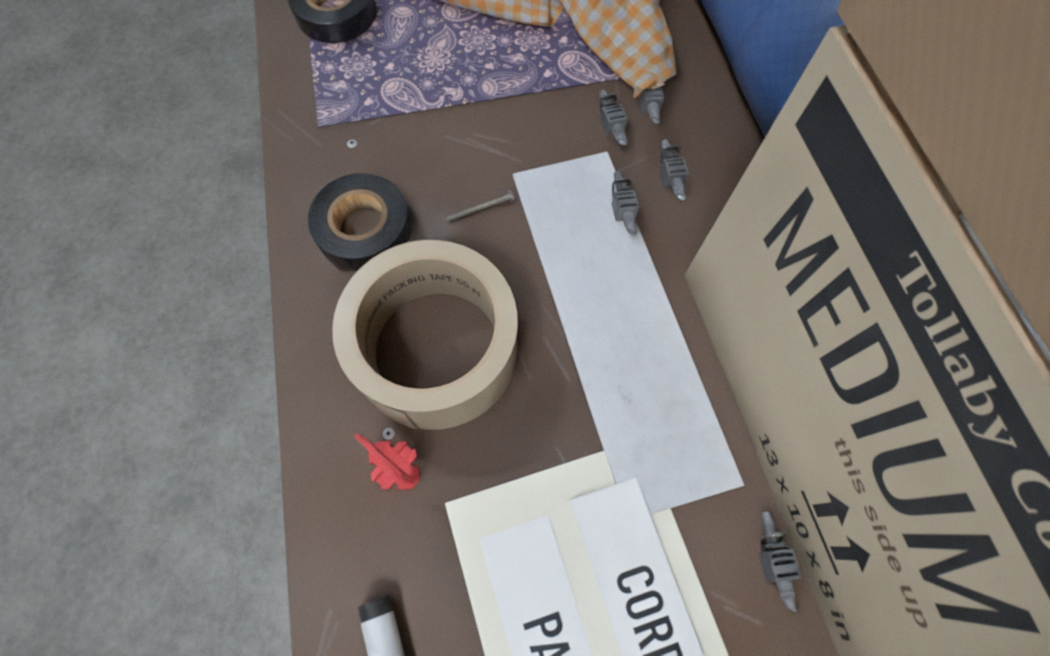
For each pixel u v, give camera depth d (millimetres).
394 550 311
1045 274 139
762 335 291
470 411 318
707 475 323
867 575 251
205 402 1213
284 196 391
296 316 360
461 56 436
